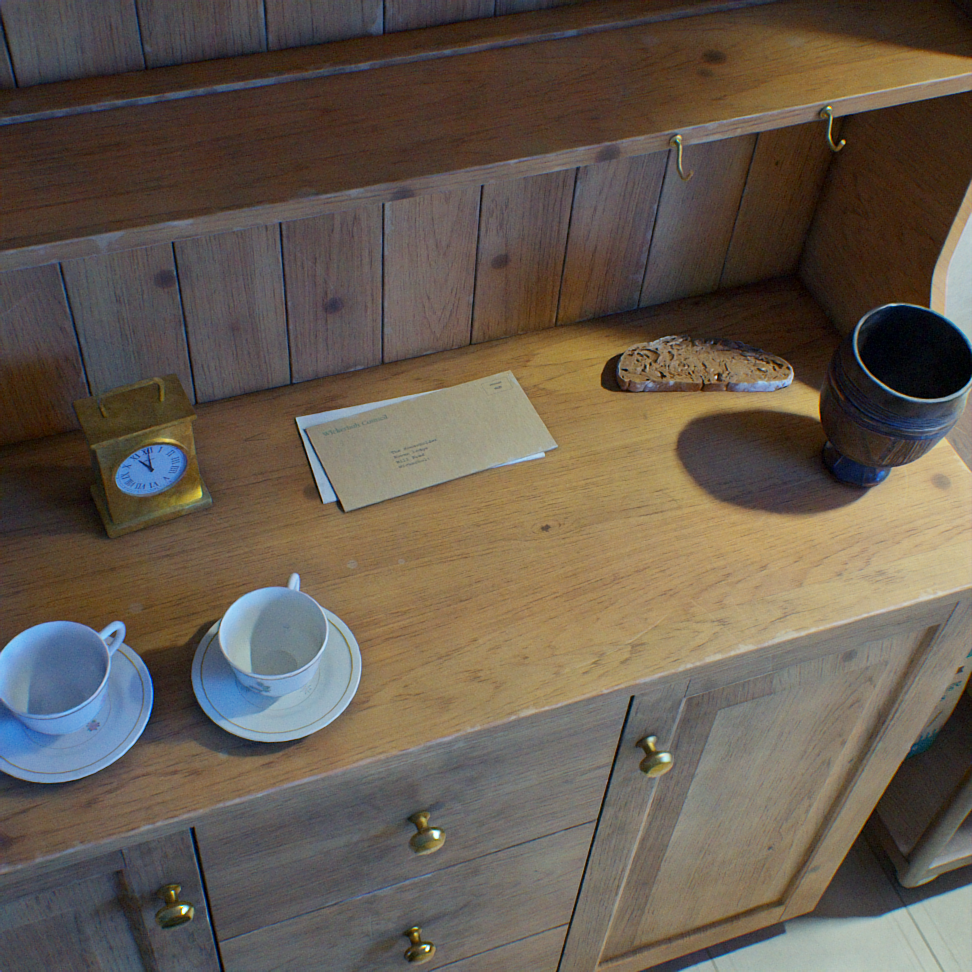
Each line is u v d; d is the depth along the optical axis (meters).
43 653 1.127
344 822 1.221
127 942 1.265
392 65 1.089
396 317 1.364
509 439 1.350
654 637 1.219
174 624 1.200
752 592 1.255
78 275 1.193
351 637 1.180
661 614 1.234
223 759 1.122
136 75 1.062
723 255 1.464
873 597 1.259
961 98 1.206
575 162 1.046
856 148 1.368
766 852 1.679
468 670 1.186
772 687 1.330
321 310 1.322
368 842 1.269
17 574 1.224
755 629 1.230
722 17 1.157
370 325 1.360
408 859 1.328
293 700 1.153
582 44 1.122
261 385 1.370
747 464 1.352
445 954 1.556
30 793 1.095
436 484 1.312
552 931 1.623
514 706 1.167
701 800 1.480
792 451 1.366
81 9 1.016
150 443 1.186
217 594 1.222
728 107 1.079
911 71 1.122
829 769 1.541
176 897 1.192
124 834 1.078
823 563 1.281
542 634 1.214
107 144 1.008
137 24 1.040
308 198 0.985
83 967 1.257
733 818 1.553
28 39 1.020
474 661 1.192
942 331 1.270
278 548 1.257
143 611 1.206
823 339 1.468
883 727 1.502
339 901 1.345
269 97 1.054
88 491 1.286
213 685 1.149
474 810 1.297
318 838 1.227
